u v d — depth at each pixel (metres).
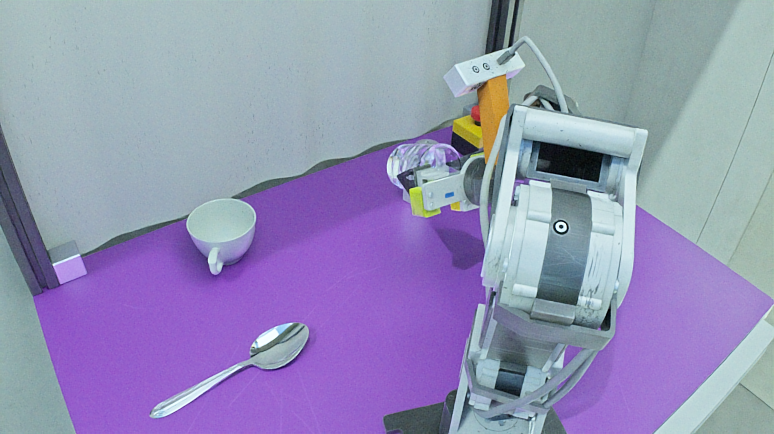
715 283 0.783
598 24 1.328
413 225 0.851
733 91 1.357
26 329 0.811
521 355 0.439
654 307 0.743
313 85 0.870
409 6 0.884
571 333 0.304
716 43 1.346
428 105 1.027
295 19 0.777
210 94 0.762
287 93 0.839
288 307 0.715
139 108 0.712
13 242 0.640
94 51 0.637
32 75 0.599
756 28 1.243
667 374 0.656
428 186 0.607
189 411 0.589
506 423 0.517
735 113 1.374
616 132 0.323
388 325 0.701
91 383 0.603
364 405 0.612
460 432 0.508
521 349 0.429
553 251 0.293
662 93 1.533
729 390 0.643
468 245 0.823
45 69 0.607
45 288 0.708
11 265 0.744
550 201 0.307
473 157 0.647
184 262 0.765
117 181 0.751
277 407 0.603
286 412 0.599
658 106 1.559
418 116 1.019
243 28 0.749
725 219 1.505
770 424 1.476
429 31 0.929
